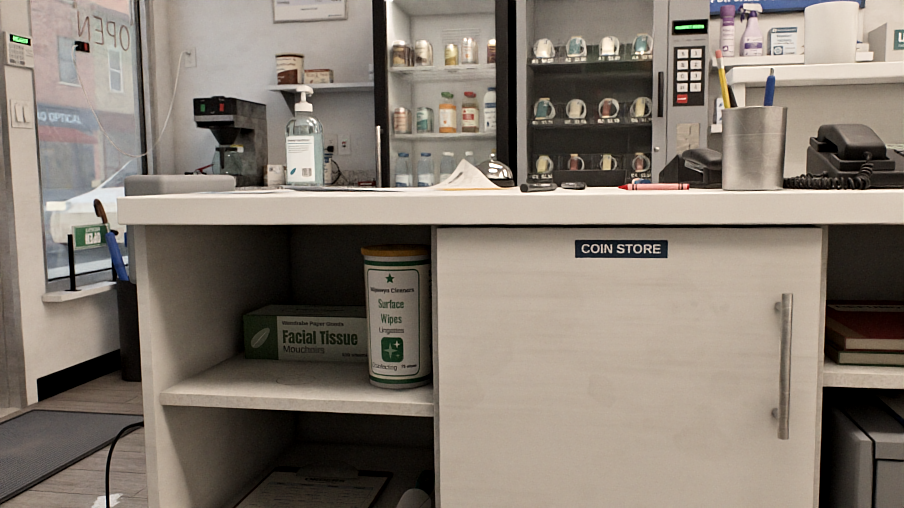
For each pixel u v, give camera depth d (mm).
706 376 941
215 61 4319
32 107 3308
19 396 3238
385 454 1531
